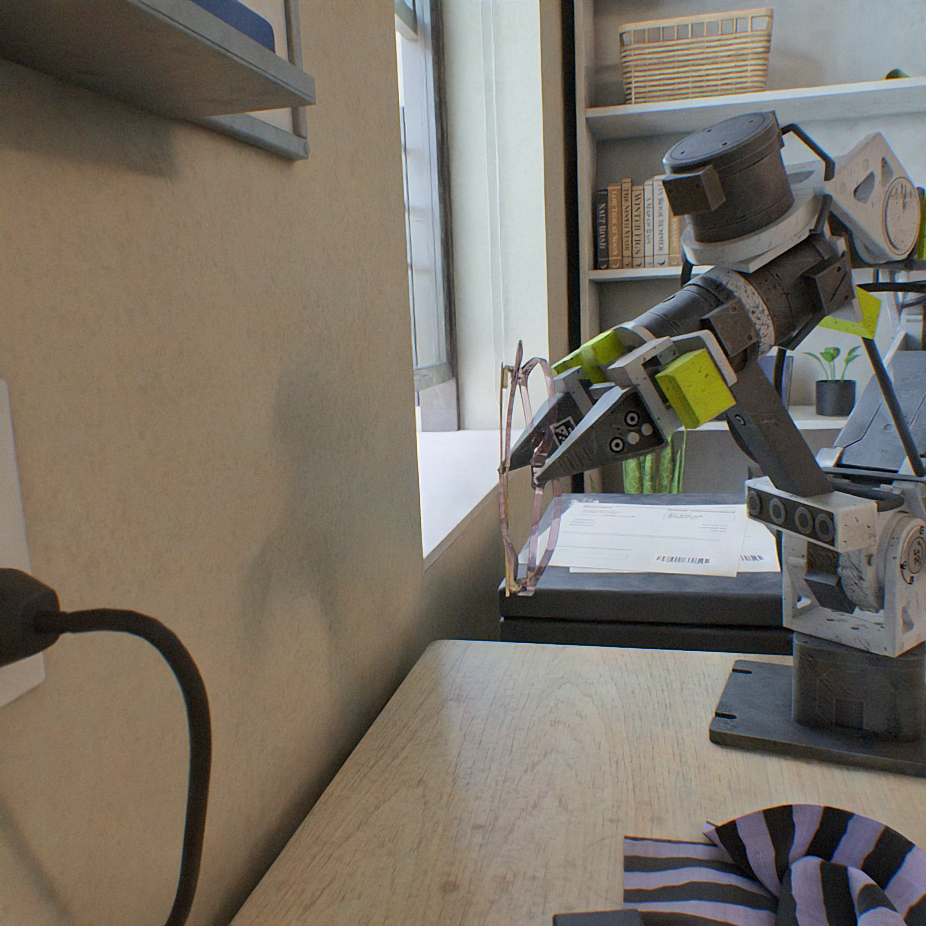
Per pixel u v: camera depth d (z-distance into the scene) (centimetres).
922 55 198.0
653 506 109.5
